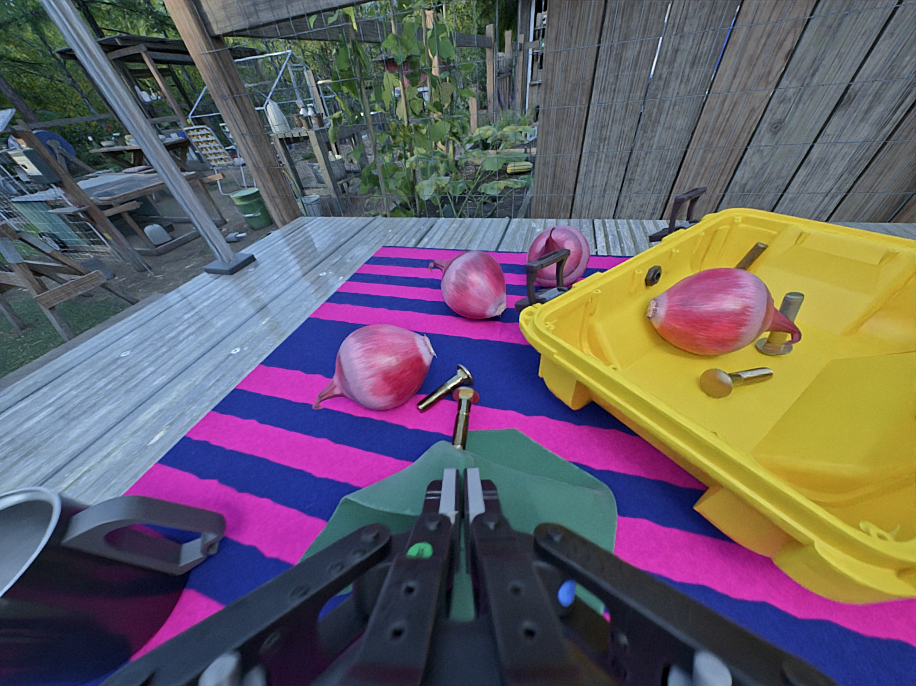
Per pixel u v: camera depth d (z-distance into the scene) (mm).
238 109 991
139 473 246
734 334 220
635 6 659
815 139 722
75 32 325
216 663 53
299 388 294
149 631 162
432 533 87
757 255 286
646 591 66
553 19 708
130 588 152
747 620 148
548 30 722
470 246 498
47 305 1945
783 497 117
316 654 68
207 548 180
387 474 221
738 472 128
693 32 603
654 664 60
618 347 261
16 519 149
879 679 130
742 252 319
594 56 729
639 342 270
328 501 211
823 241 267
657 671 60
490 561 70
